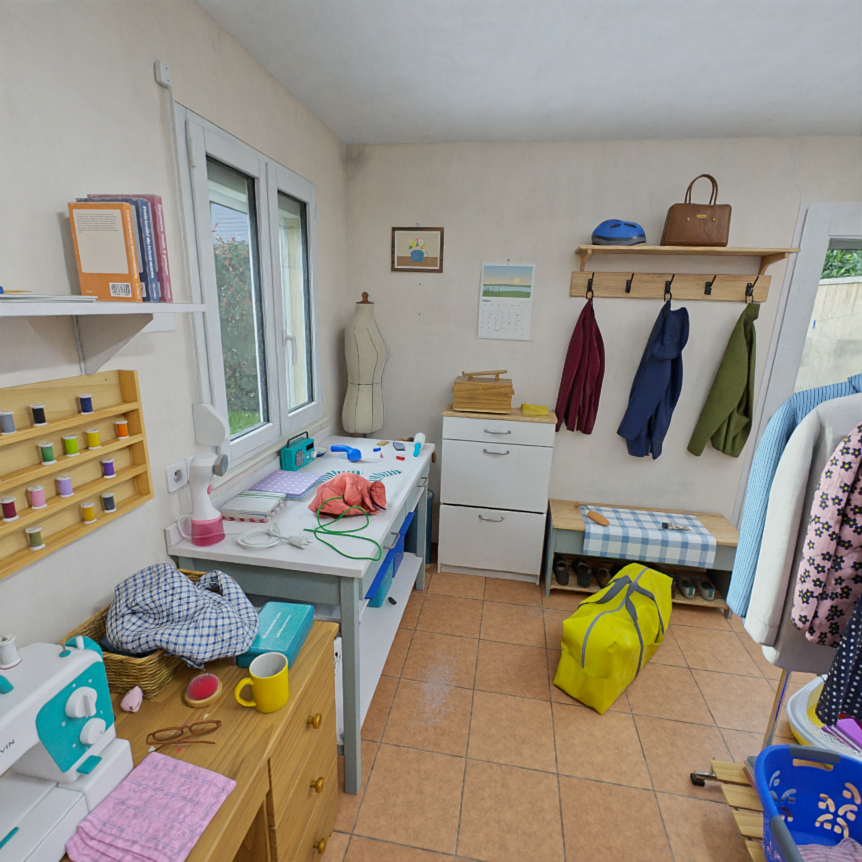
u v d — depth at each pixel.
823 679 1.954
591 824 1.554
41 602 1.067
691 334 2.613
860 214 2.336
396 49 1.633
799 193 2.367
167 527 1.443
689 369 2.661
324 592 1.437
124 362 1.246
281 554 1.428
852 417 1.114
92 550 1.191
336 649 1.644
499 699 2.034
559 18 1.426
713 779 1.679
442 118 2.231
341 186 2.636
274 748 0.999
